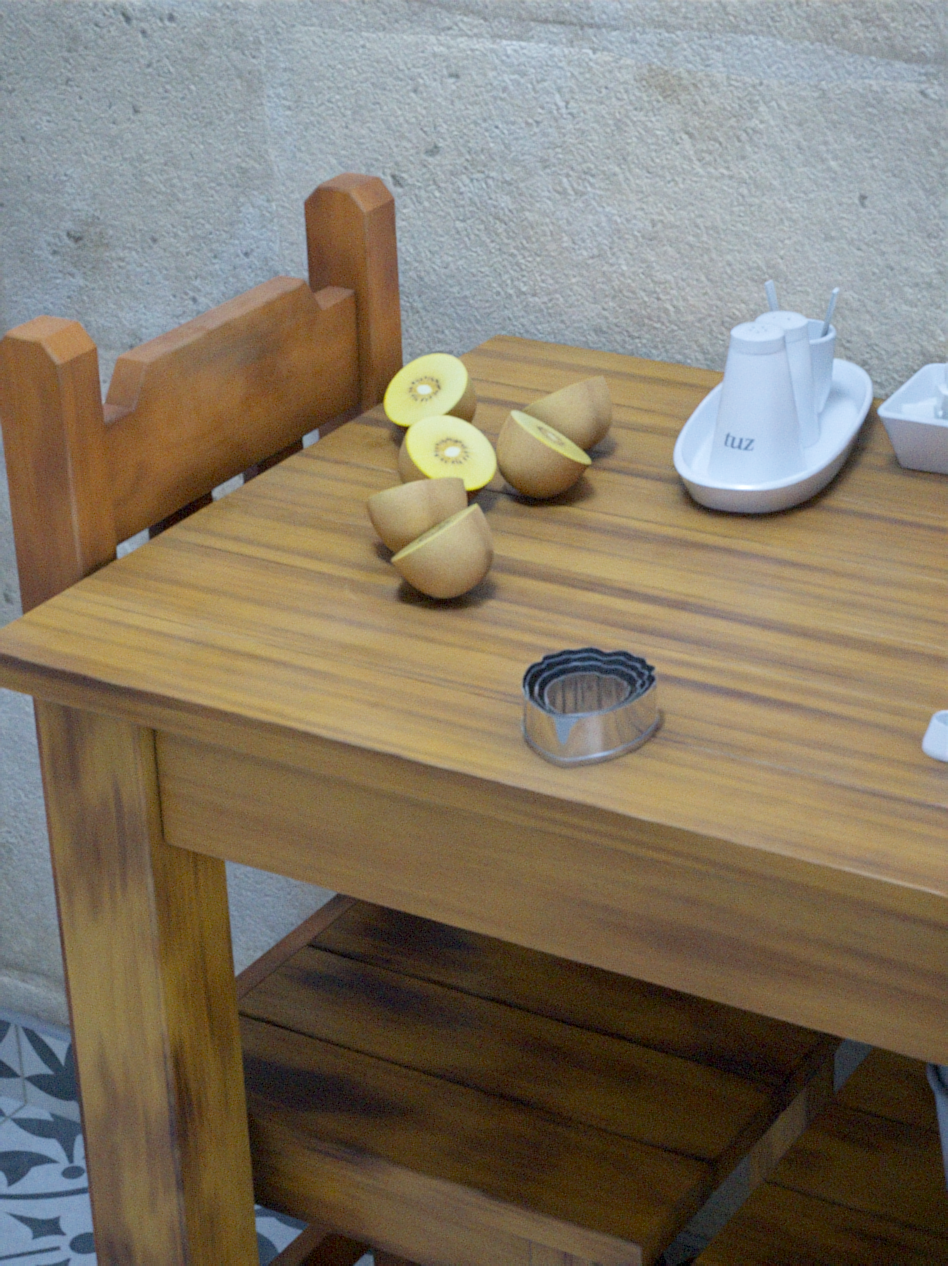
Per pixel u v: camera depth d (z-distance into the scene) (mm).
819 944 1290
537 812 1305
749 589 1487
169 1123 1555
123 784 1471
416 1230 1620
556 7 1767
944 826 1257
